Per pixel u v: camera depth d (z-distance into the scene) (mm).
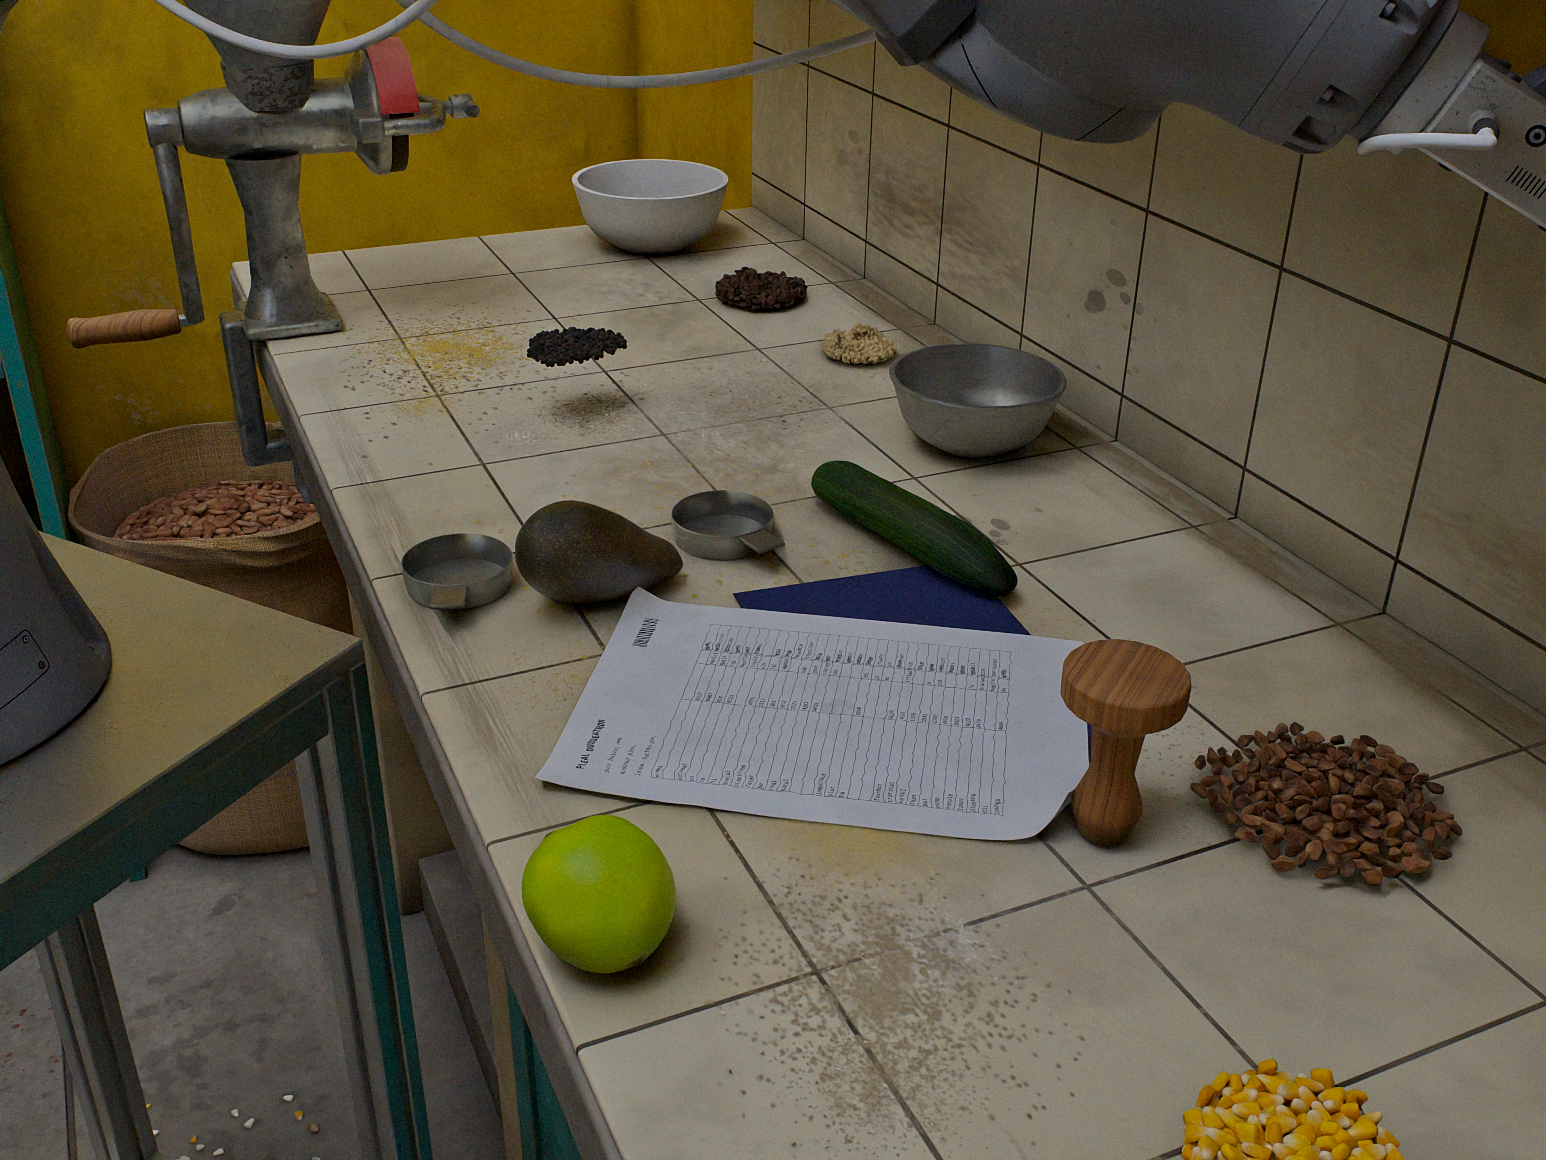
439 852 1951
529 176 2153
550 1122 1227
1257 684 921
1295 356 1030
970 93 643
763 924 728
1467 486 917
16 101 1847
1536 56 833
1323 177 977
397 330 1433
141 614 1019
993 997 688
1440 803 821
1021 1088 642
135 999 1839
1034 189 1277
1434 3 571
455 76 2049
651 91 2107
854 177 1572
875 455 1204
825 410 1282
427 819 1920
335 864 1067
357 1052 1150
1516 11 839
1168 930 729
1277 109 600
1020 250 1314
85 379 2026
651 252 1641
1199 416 1135
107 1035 1392
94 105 1884
